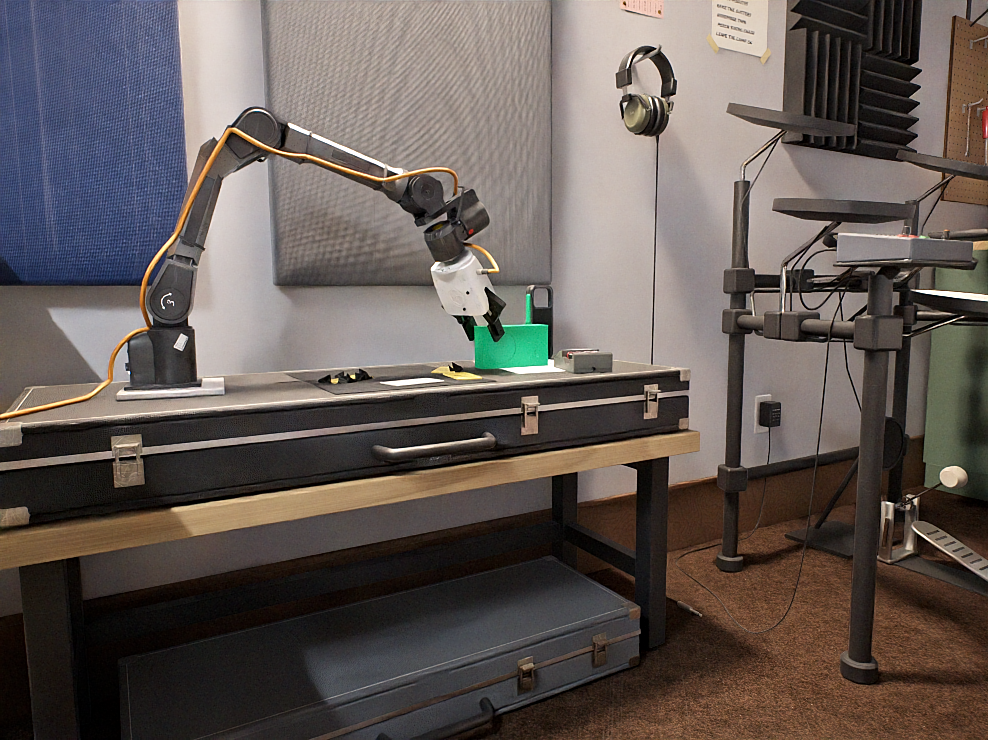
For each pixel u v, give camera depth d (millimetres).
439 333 1469
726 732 1104
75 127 1061
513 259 1484
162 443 828
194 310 1220
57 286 1113
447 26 1355
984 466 2304
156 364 976
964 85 2387
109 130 1084
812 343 2117
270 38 1195
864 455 1207
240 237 1247
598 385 1162
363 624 1221
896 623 1462
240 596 1229
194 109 1189
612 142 1653
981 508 2230
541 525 1571
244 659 1106
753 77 1875
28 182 1038
